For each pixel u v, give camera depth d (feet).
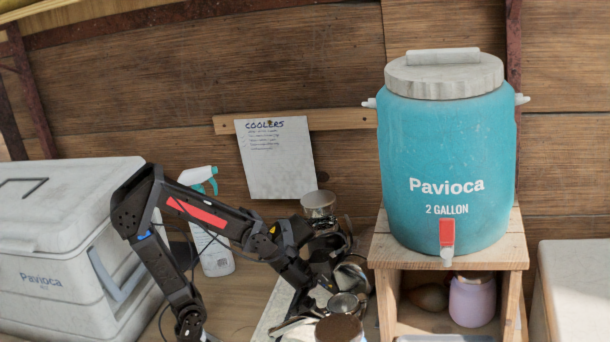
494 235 2.790
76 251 2.997
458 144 2.470
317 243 3.940
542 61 3.488
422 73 2.555
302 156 4.212
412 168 2.615
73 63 4.413
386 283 3.004
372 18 3.651
